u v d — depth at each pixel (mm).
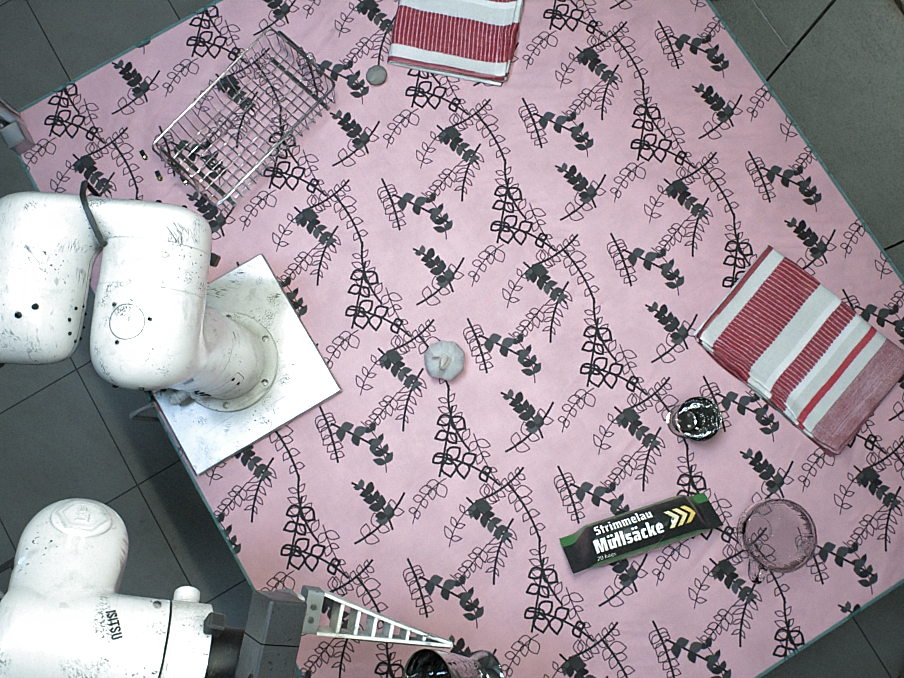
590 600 956
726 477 976
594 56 1057
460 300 1010
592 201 1028
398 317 1007
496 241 1021
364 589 959
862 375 981
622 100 1048
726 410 988
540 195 1029
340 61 1058
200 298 717
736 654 946
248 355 896
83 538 541
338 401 992
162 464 1725
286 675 476
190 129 1045
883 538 965
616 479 976
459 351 966
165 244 688
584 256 1017
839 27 1112
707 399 927
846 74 1150
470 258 1018
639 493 974
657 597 956
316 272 1016
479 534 968
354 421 988
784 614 952
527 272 1015
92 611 493
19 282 671
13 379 1753
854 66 1127
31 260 676
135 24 1875
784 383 982
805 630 949
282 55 1059
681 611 953
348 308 1009
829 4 1109
